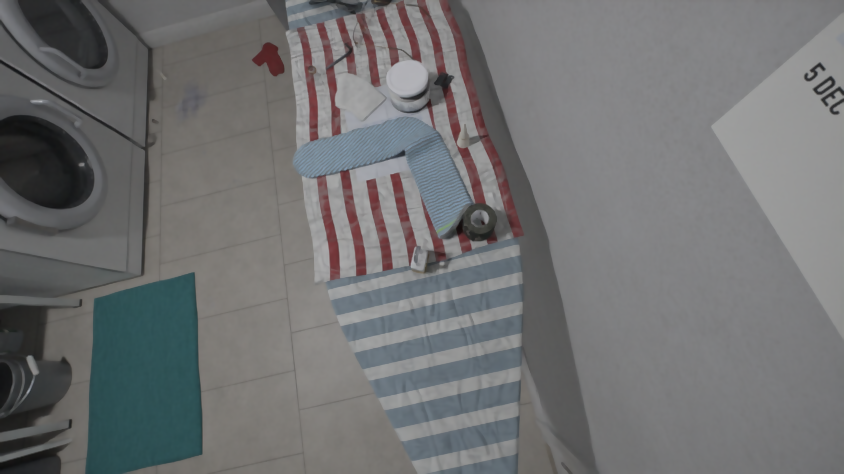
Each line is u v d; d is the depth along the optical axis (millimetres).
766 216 259
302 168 734
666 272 387
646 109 356
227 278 1628
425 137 705
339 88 773
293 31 863
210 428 1438
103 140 1628
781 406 285
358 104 760
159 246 1719
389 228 680
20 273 1352
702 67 281
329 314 1524
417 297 636
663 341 424
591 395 714
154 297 1630
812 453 268
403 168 716
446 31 809
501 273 631
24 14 1363
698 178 312
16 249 1182
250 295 1590
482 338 602
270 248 1649
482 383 581
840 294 222
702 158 302
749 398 315
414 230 673
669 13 300
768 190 251
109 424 1481
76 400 1536
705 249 324
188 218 1748
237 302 1587
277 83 1941
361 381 1427
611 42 384
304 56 835
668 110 327
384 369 605
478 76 990
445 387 586
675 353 406
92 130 1583
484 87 955
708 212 310
